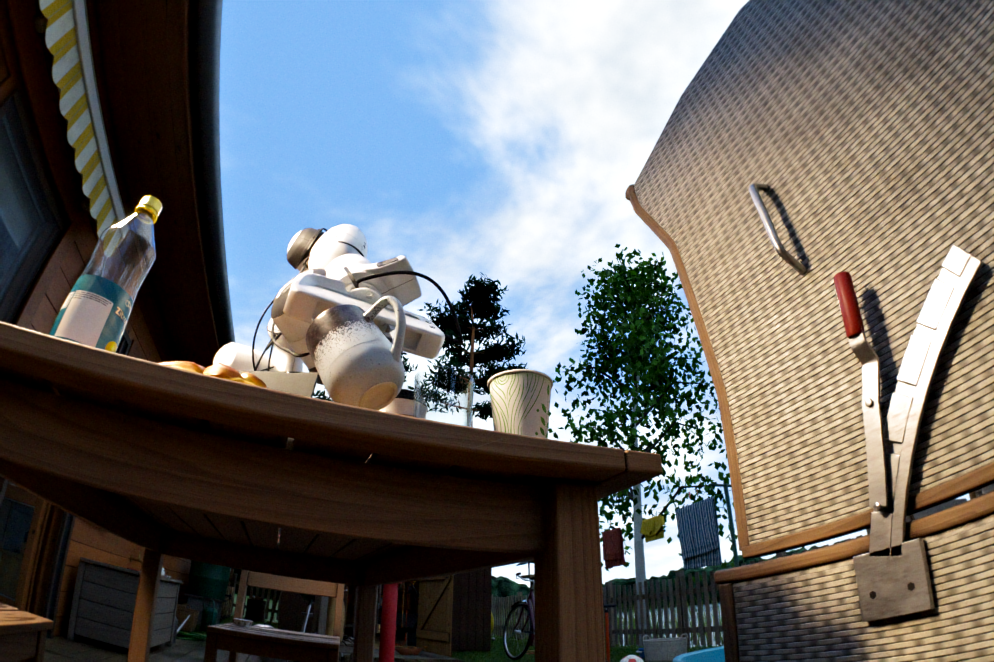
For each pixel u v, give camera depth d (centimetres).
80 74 144.5
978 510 33.2
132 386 32.2
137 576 247.3
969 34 38.0
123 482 34.2
